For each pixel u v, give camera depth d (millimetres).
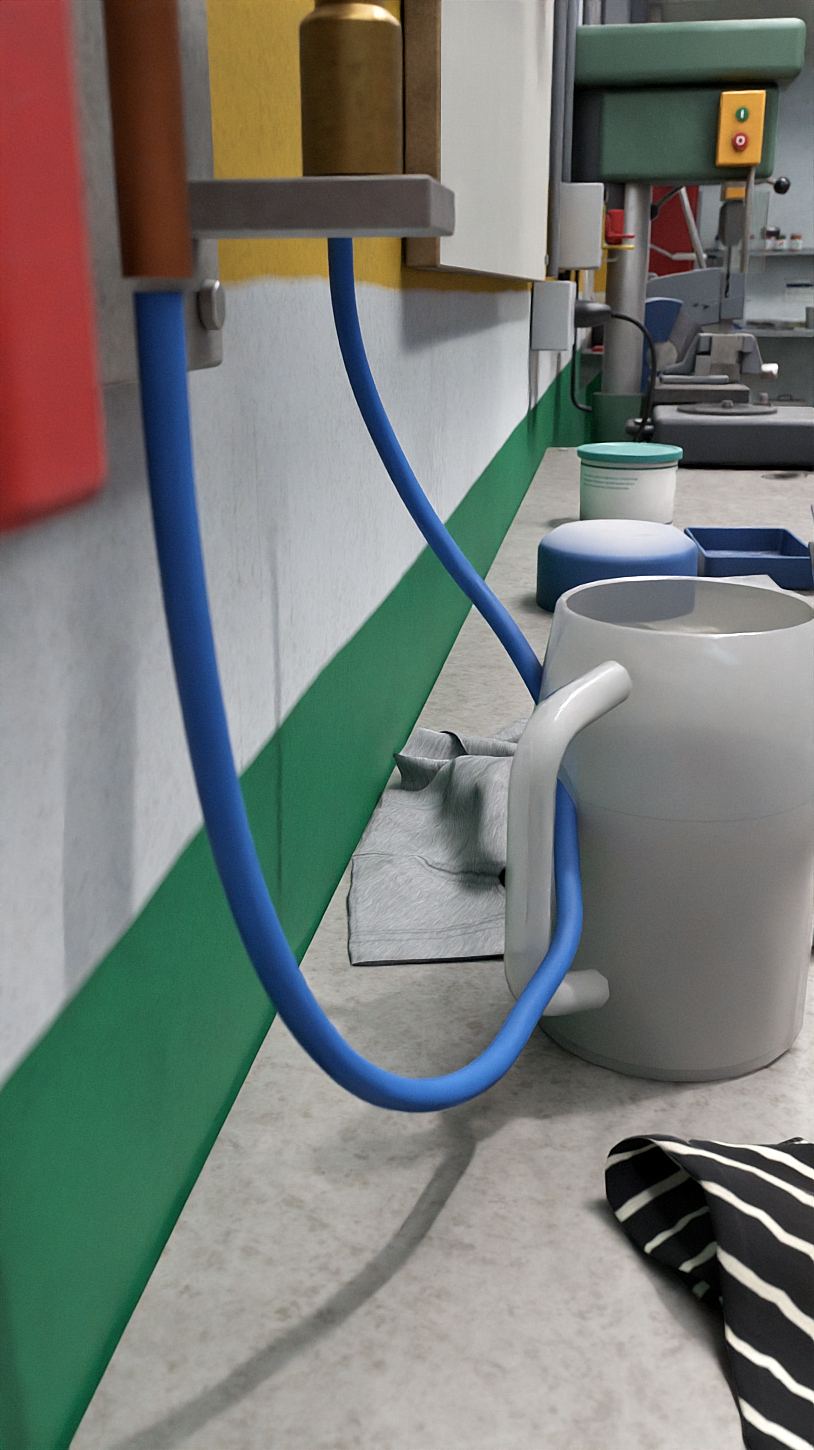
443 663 907
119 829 306
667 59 2089
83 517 276
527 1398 299
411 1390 301
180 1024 359
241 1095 413
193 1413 296
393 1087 289
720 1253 316
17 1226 261
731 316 3312
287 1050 437
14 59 84
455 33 669
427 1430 291
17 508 89
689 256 5920
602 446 1426
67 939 279
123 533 300
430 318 767
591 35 2096
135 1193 329
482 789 570
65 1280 286
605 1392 301
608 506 1369
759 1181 330
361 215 257
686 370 2306
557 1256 343
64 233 93
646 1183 359
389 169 267
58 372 93
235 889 241
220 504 373
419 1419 294
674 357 2672
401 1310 325
